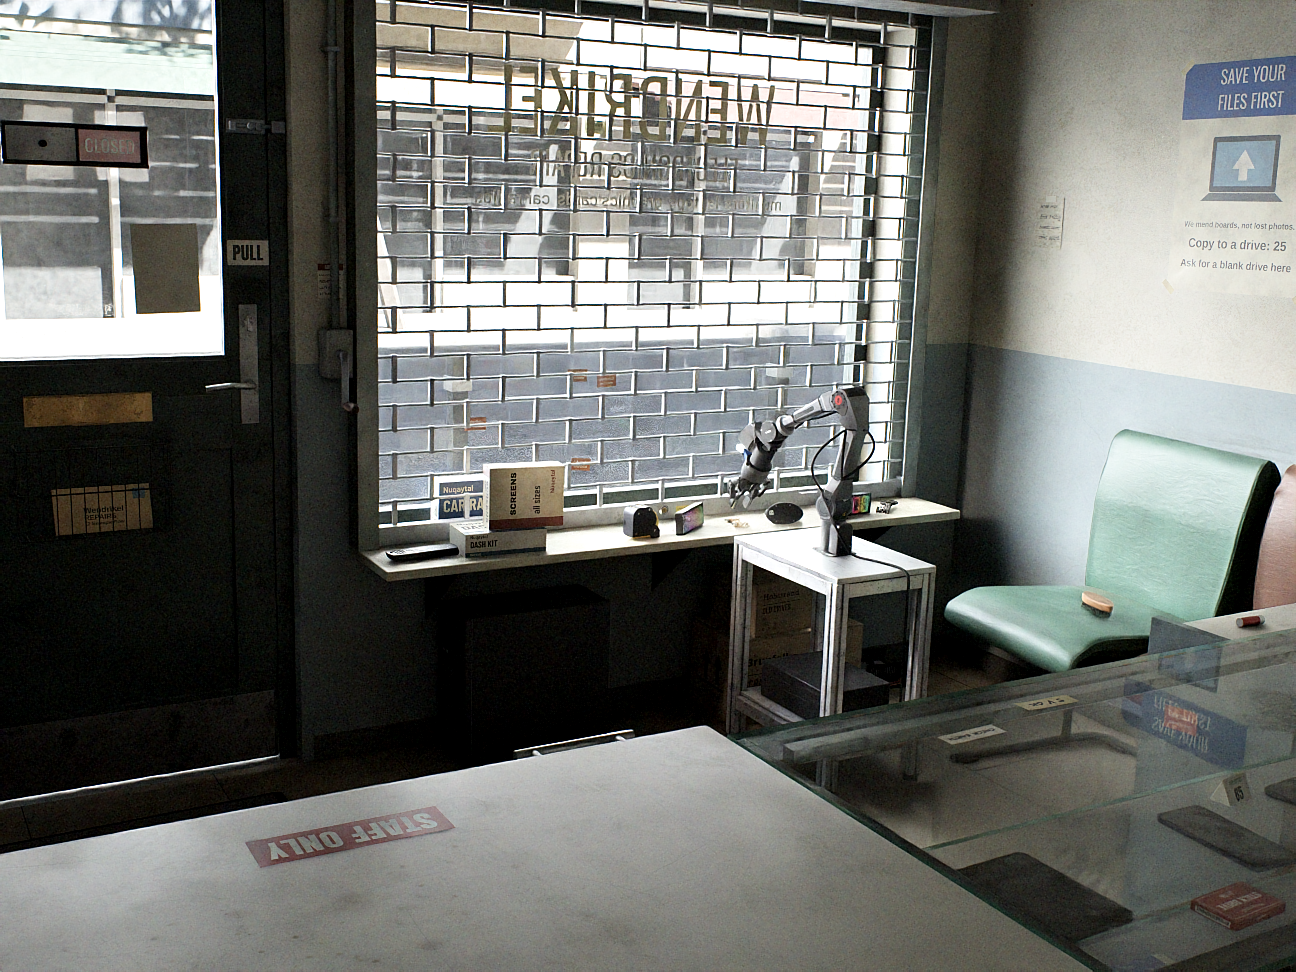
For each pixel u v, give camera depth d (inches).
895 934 42.88
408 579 149.32
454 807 50.62
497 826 49.23
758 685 161.18
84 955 40.28
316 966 40.11
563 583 158.66
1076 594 150.89
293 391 140.57
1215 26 146.11
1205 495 142.63
